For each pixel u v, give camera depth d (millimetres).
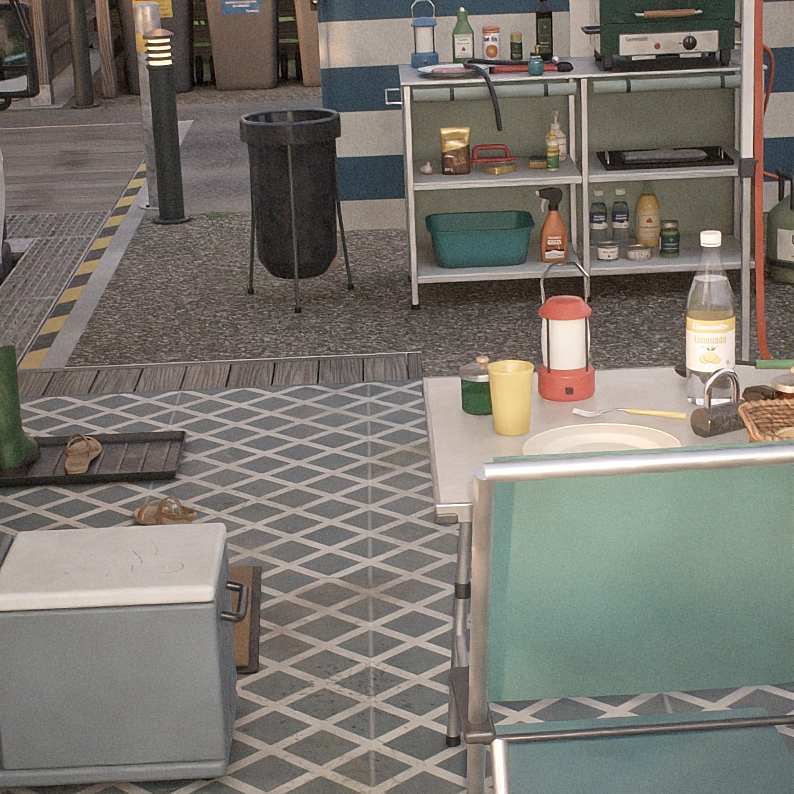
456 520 3031
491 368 3348
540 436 3266
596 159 7283
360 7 7548
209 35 13241
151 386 6314
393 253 8004
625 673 2457
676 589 2348
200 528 3889
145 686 3656
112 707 3666
